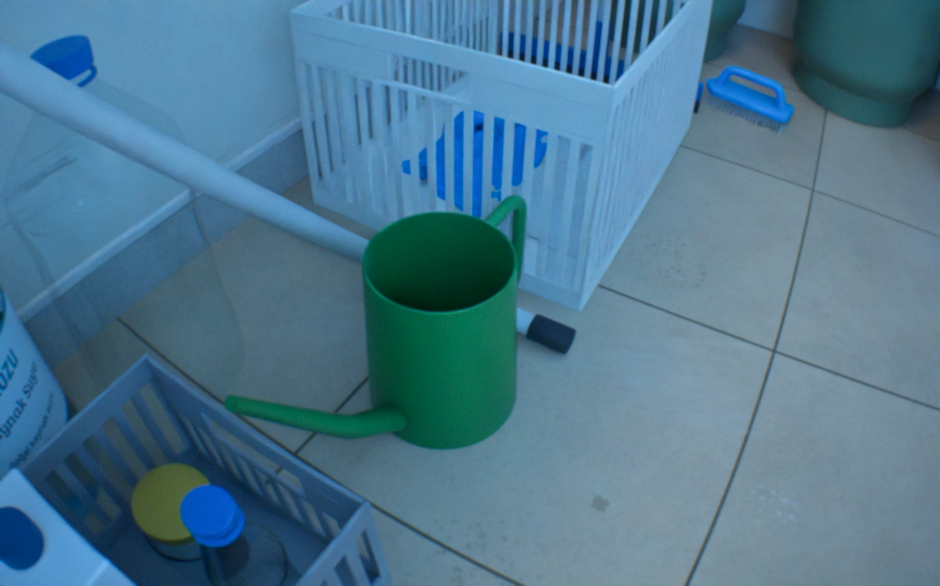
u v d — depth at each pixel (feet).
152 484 1.230
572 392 1.841
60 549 0.738
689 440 1.681
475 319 1.430
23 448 1.142
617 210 2.163
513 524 1.485
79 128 0.969
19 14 1.409
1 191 1.515
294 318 2.067
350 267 2.279
